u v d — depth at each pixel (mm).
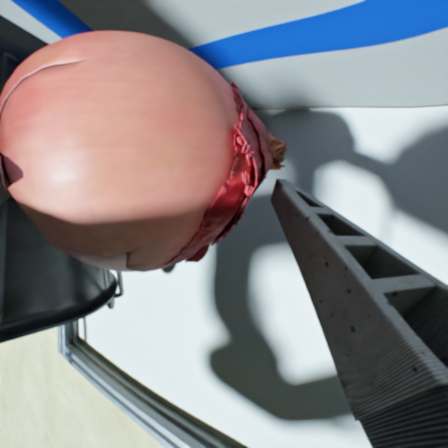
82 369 441
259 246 295
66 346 475
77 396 803
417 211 212
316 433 248
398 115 221
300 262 56
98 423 720
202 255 65
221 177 52
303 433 255
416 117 212
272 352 282
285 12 130
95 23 149
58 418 887
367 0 115
